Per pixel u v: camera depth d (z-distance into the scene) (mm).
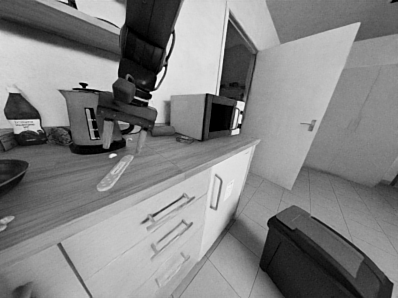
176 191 361
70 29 385
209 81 1113
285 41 2173
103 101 205
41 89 439
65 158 337
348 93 1833
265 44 1777
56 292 195
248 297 637
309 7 1436
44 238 145
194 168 345
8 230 140
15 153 339
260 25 1504
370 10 1359
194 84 991
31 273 164
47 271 178
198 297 626
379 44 1781
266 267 725
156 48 192
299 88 1379
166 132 679
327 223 1142
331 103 1991
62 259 189
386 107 1599
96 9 479
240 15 1159
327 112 2047
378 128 1682
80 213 174
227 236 965
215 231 807
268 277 726
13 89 352
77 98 334
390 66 1513
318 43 1196
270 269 714
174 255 473
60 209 177
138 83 205
